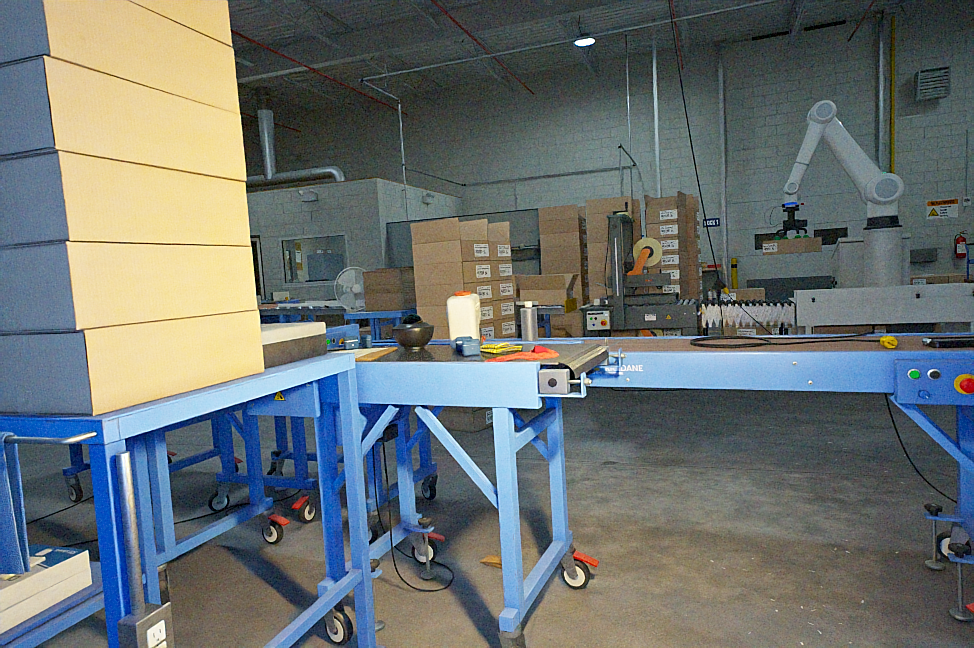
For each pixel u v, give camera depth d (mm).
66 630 2176
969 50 11715
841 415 4317
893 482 3046
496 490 1769
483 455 3875
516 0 10190
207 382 1374
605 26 11930
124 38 1211
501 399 1701
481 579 2321
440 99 15221
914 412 1864
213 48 1430
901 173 12226
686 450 3729
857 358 1898
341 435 1987
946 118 11918
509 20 10258
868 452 3508
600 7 9725
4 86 1107
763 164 12998
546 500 3062
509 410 1714
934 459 3340
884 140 12267
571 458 3706
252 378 1458
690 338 2498
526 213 10777
